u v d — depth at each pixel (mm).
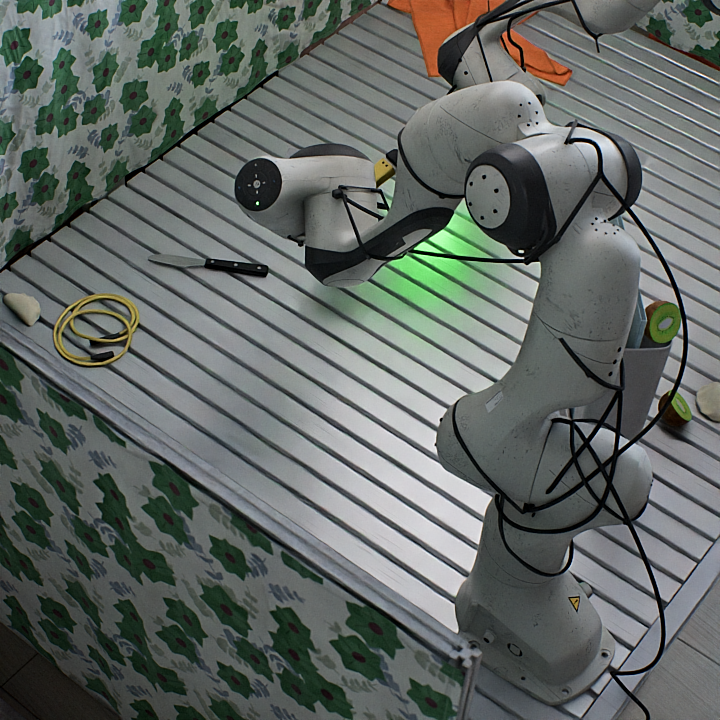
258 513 1232
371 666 1233
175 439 2081
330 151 1831
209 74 2505
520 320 2282
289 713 1407
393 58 2713
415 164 1651
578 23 2039
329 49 2723
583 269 1488
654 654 1876
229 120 2569
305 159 1830
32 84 2139
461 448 1632
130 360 2178
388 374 2181
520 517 1714
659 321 1831
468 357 2211
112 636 1611
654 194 2492
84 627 1679
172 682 1571
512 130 1555
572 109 2632
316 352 2209
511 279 2329
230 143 2527
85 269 2304
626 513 1585
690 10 2704
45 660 2645
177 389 2144
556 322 1520
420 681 1182
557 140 1516
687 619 1947
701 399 2163
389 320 2257
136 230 2369
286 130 2557
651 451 2102
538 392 1564
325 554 1203
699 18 2706
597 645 1842
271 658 1355
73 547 1531
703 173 2528
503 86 1567
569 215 1497
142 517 1348
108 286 2281
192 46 2422
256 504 1233
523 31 2790
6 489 1552
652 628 1903
